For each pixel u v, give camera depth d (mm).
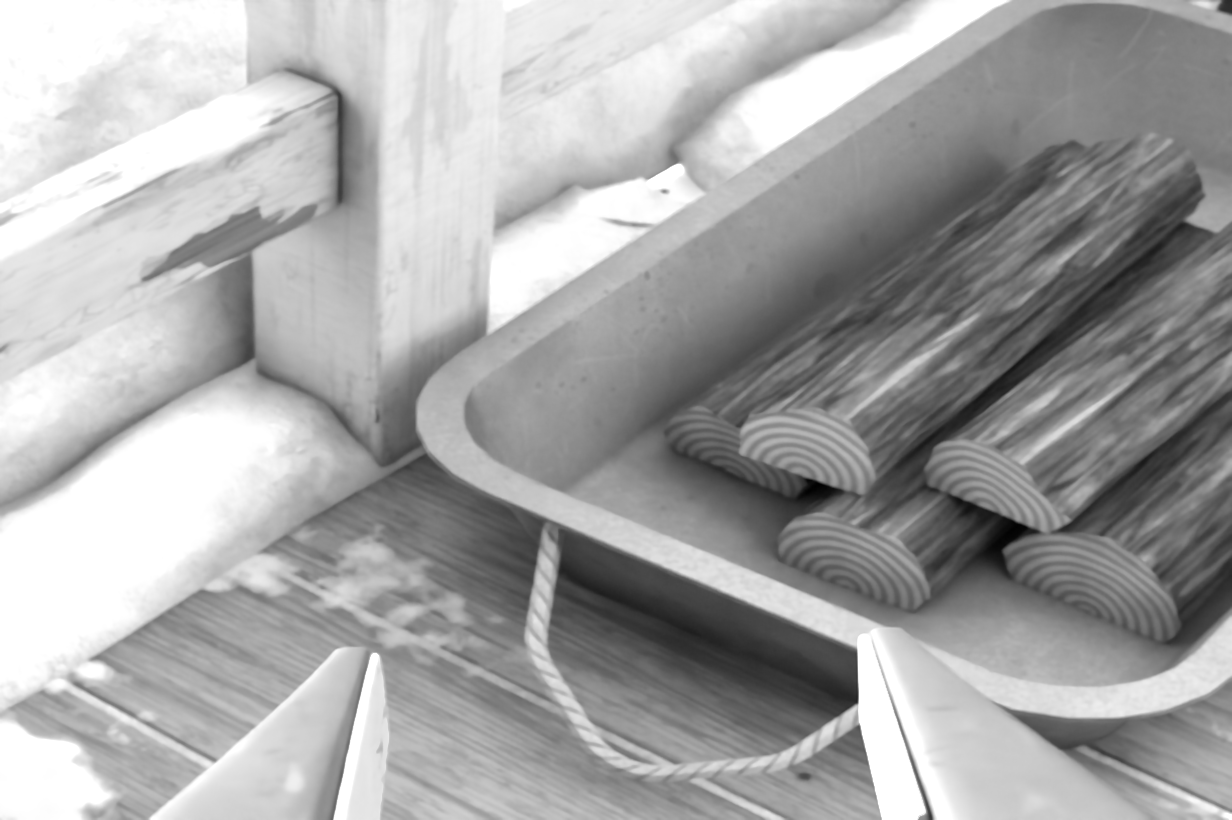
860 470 1535
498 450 1544
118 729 1453
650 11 1614
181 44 1547
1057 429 1520
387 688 1488
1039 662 1520
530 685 1496
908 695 309
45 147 1496
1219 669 1375
